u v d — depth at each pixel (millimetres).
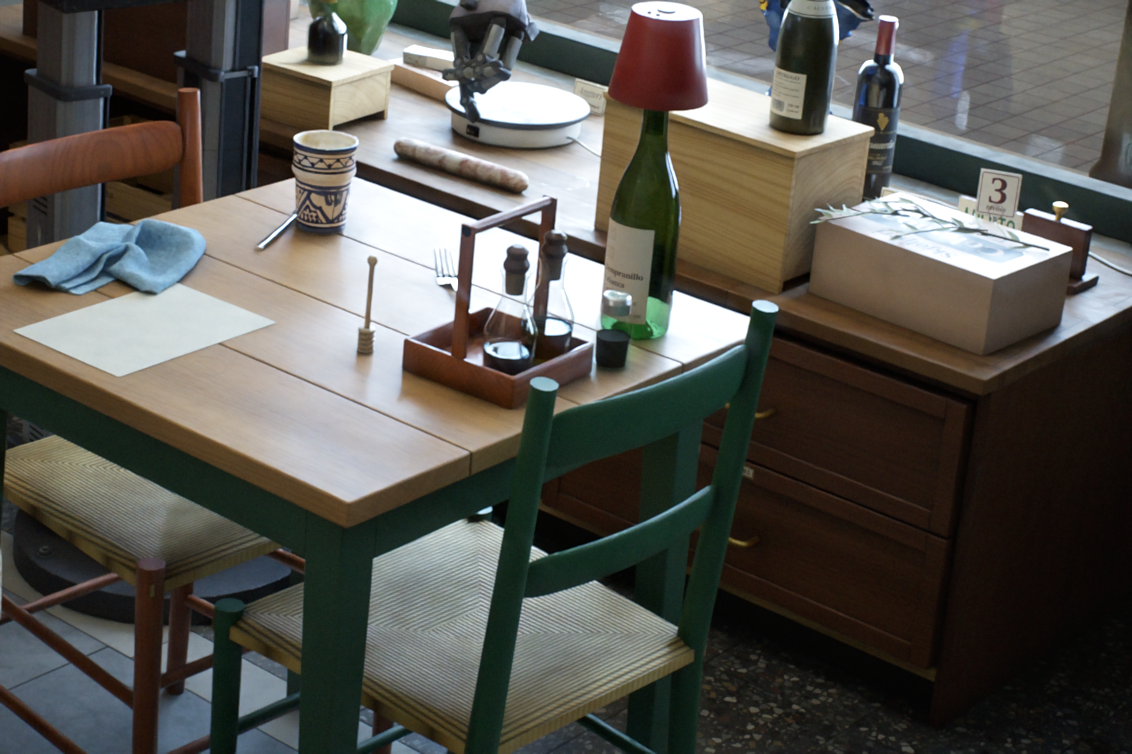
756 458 3610
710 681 3604
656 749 3024
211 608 3367
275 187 3198
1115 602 3918
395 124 4219
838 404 3502
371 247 3012
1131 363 3704
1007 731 3535
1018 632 3646
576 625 2776
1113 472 3765
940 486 3412
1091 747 3511
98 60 3599
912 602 3488
